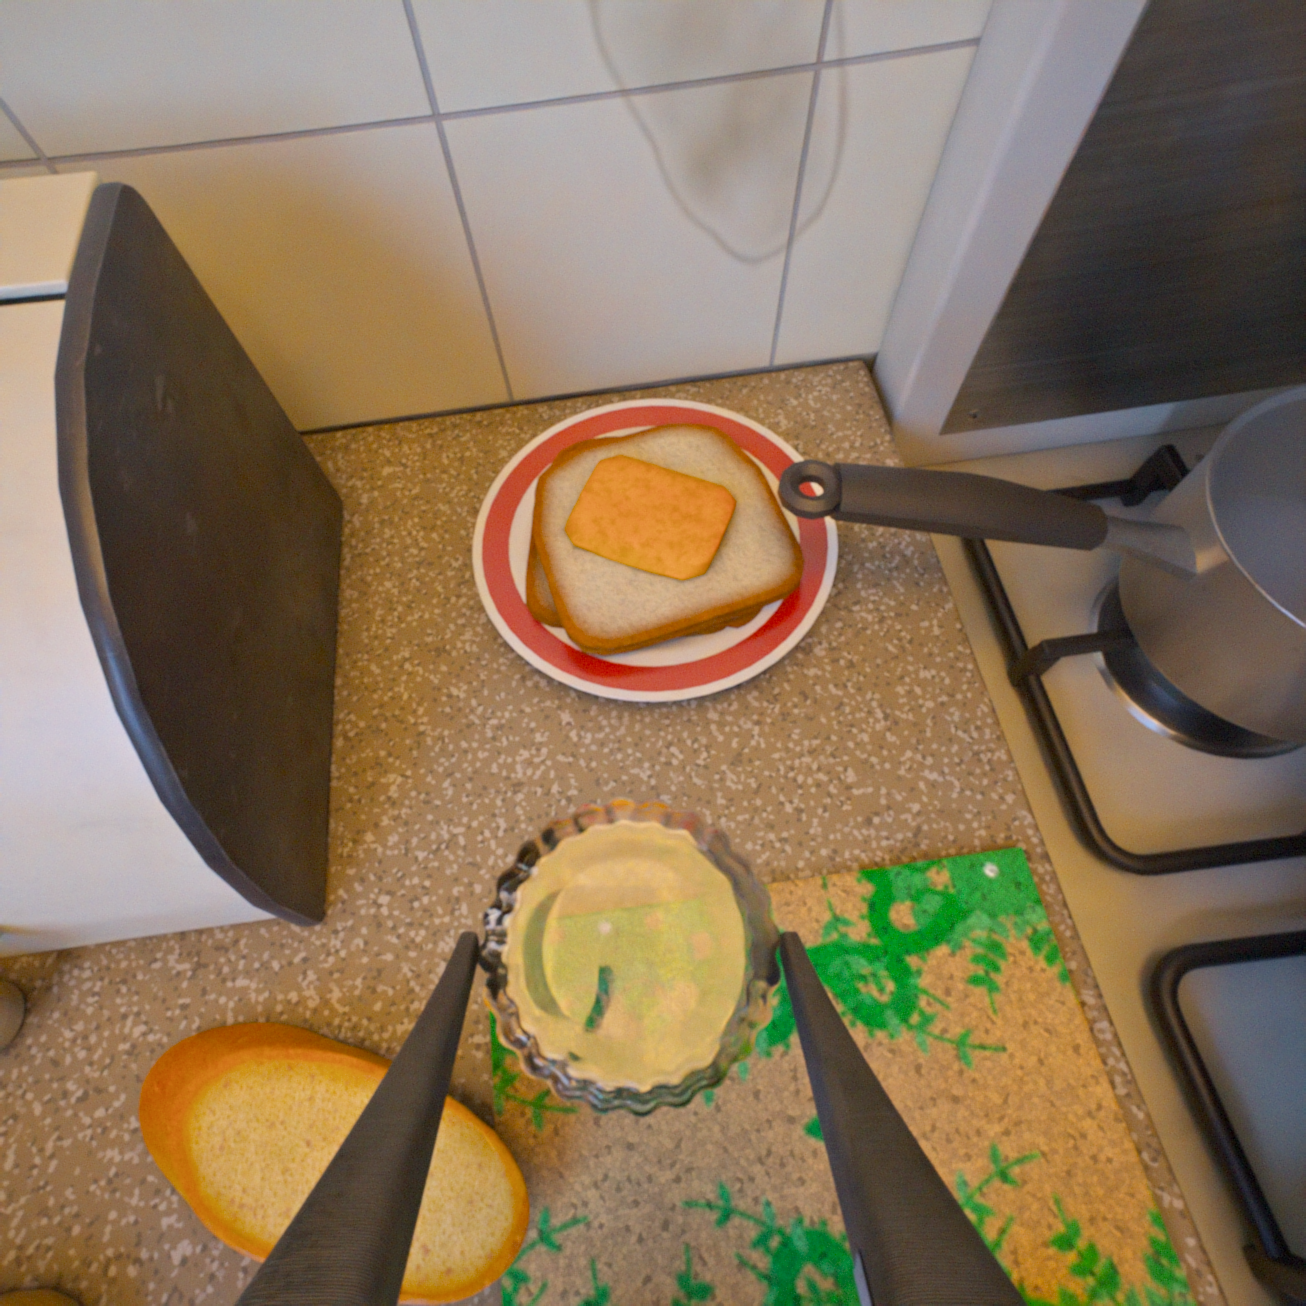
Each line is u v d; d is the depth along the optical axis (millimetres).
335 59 266
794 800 315
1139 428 444
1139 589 339
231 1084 260
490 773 327
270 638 290
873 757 322
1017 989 276
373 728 339
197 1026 288
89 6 247
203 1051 272
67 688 210
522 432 412
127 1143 272
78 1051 286
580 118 293
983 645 399
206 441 263
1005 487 282
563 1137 263
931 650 342
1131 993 323
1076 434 441
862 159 323
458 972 145
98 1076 282
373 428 419
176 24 253
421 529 386
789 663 343
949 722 327
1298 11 254
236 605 267
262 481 302
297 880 283
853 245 360
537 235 334
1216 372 407
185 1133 255
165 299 250
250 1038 273
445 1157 247
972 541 409
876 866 302
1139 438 453
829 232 352
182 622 232
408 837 316
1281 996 320
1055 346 373
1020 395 402
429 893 306
